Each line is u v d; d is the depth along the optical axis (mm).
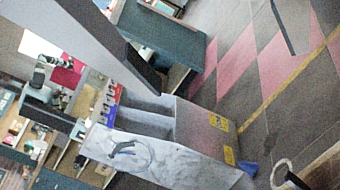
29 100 3312
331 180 338
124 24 3409
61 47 162
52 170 4755
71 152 5048
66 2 147
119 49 174
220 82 3034
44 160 4567
